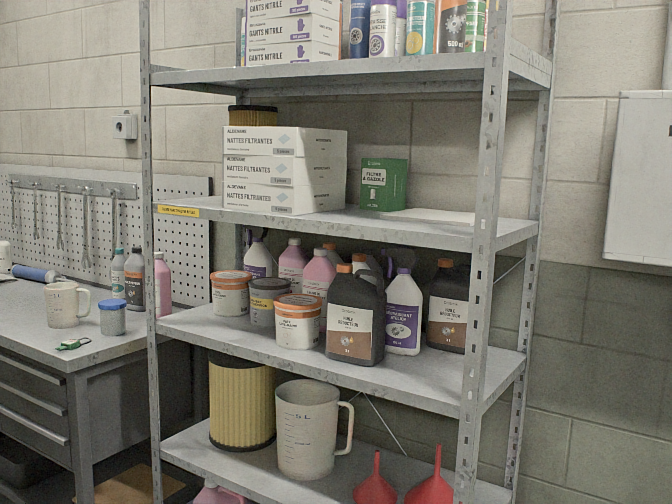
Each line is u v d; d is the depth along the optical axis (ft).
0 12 8.711
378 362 4.625
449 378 4.396
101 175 7.739
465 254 5.201
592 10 4.374
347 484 5.263
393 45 4.569
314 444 5.240
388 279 5.661
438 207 5.280
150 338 5.586
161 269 6.609
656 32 4.164
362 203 5.223
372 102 5.497
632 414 4.608
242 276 5.858
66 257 8.439
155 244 7.327
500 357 4.876
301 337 4.893
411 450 5.778
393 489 5.077
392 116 5.405
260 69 4.454
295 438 5.228
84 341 5.909
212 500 5.948
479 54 3.537
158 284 6.604
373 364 4.572
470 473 3.937
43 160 8.564
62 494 7.042
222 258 6.825
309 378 6.359
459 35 3.716
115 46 7.361
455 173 5.150
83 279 8.278
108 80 7.520
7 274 8.716
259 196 4.780
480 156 3.611
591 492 4.864
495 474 5.322
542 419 5.016
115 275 7.277
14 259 9.254
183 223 7.000
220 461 5.580
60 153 8.306
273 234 6.361
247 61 4.808
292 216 4.558
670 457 4.491
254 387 5.693
